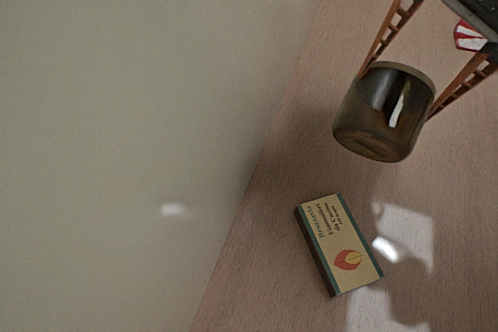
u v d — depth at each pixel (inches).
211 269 13.83
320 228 14.85
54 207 2.93
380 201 16.68
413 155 18.33
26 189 2.55
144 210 4.93
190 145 6.05
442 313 13.87
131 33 3.22
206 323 13.33
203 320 13.39
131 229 4.69
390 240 15.56
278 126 19.11
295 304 13.85
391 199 16.76
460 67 22.57
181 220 7.04
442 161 18.18
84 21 2.58
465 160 18.28
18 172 2.42
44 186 2.73
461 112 20.26
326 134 18.92
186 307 10.94
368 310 13.83
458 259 15.18
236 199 14.48
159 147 4.73
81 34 2.59
